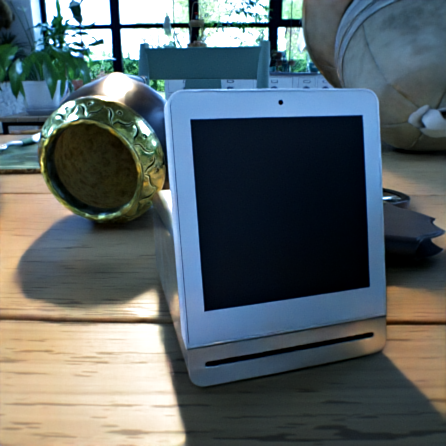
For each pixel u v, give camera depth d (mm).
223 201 120
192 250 119
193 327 120
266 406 116
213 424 110
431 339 145
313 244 129
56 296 174
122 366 133
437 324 157
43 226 256
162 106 248
